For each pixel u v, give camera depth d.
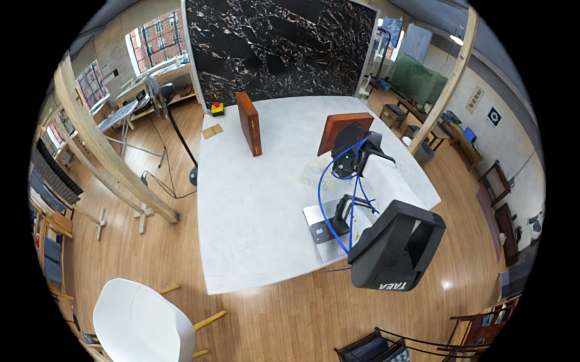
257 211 0.546
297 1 0.426
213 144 0.717
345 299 1.021
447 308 0.769
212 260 0.443
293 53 0.725
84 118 0.250
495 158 1.394
